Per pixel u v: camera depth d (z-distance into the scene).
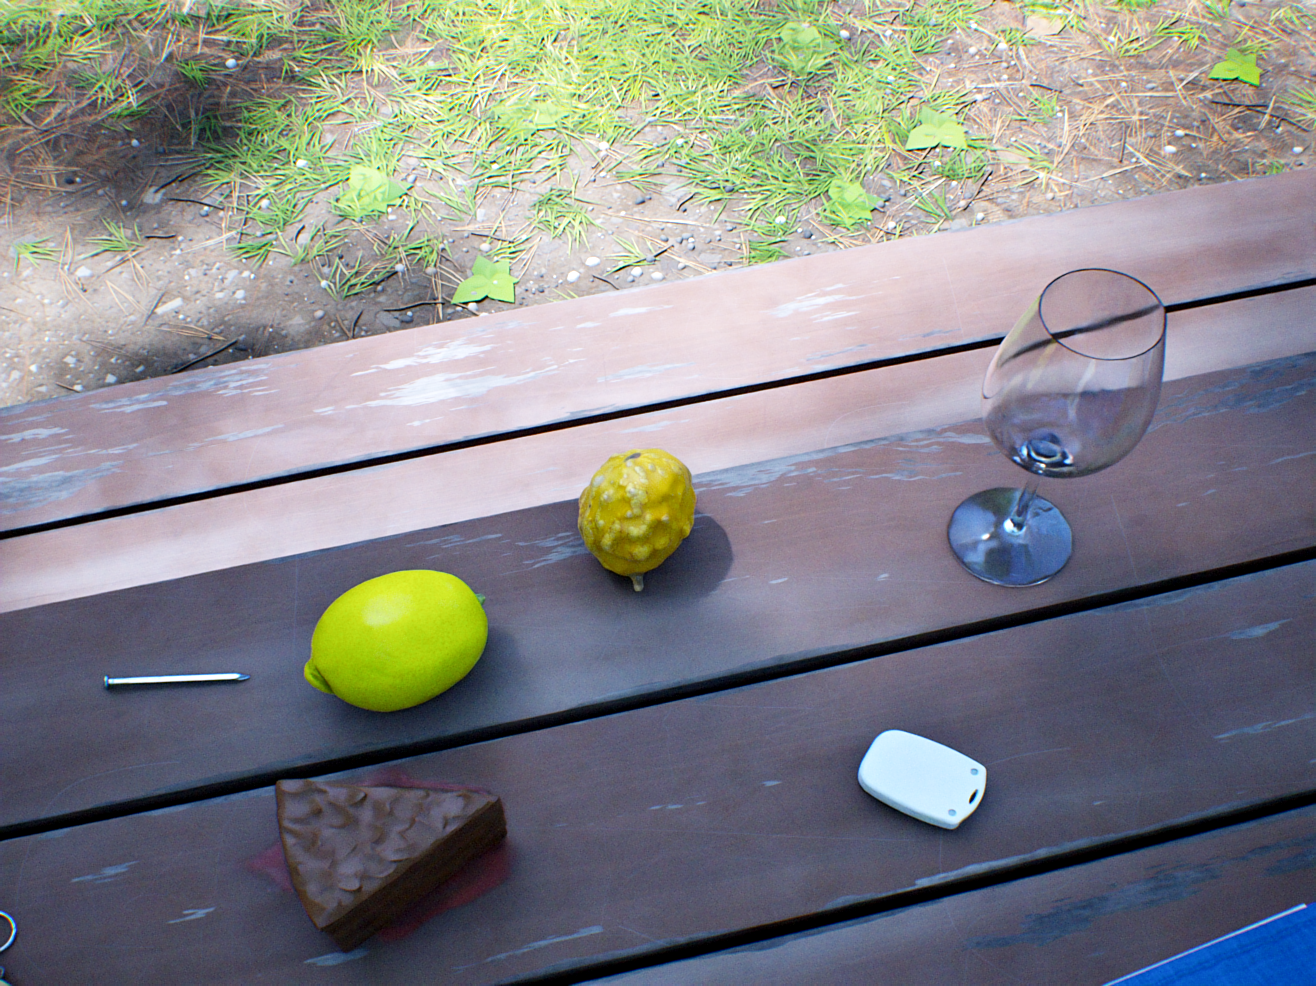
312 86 2.165
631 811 0.836
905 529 0.926
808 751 0.853
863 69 2.175
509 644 0.888
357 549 0.921
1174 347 1.391
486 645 0.888
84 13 2.250
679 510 0.873
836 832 0.829
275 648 0.888
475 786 0.844
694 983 0.787
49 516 1.305
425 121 2.124
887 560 0.916
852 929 0.801
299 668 0.881
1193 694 0.869
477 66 2.184
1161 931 0.799
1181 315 1.410
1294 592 0.902
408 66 2.185
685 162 2.081
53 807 0.837
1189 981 0.782
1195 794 0.838
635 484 0.862
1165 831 0.835
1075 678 0.875
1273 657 0.881
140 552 1.286
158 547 1.288
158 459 1.334
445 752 0.854
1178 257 1.446
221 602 0.903
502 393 1.368
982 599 0.902
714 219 2.029
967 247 1.452
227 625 0.895
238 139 2.111
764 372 1.378
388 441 1.342
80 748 0.855
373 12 2.242
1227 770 0.845
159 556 1.284
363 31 2.222
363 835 0.761
